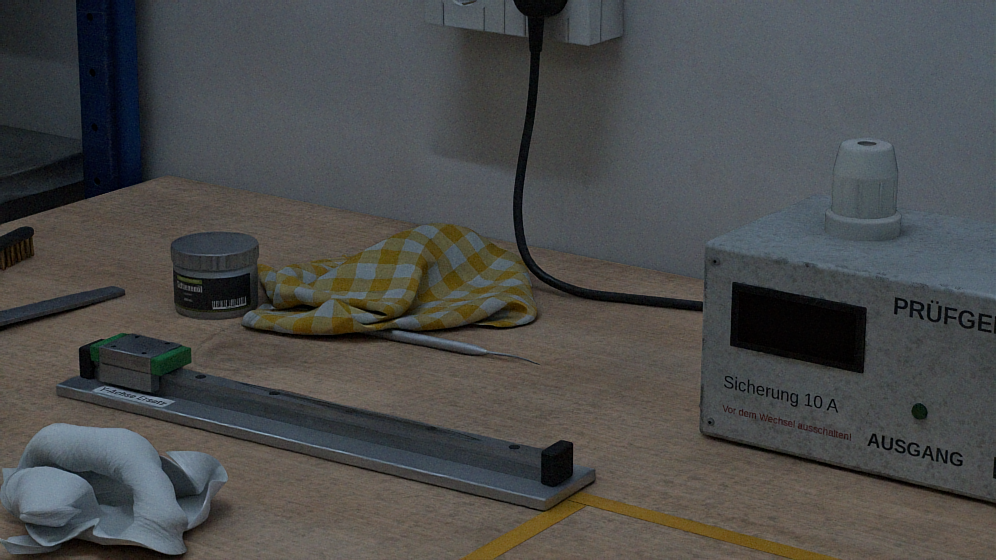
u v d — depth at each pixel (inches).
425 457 57.82
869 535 54.16
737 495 56.44
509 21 72.99
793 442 58.50
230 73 82.68
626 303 70.86
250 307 69.69
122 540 51.92
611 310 70.20
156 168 85.79
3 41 88.80
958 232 59.52
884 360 56.50
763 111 70.89
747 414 59.06
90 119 84.56
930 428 56.22
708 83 71.75
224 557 52.82
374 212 80.42
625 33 73.02
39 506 52.49
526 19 72.63
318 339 67.50
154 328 68.39
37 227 78.56
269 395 60.29
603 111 74.16
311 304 68.59
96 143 84.67
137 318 69.28
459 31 76.62
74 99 87.36
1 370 64.82
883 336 56.36
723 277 58.54
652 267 74.47
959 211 67.97
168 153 85.28
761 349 58.34
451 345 66.38
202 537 53.89
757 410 58.88
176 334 67.87
